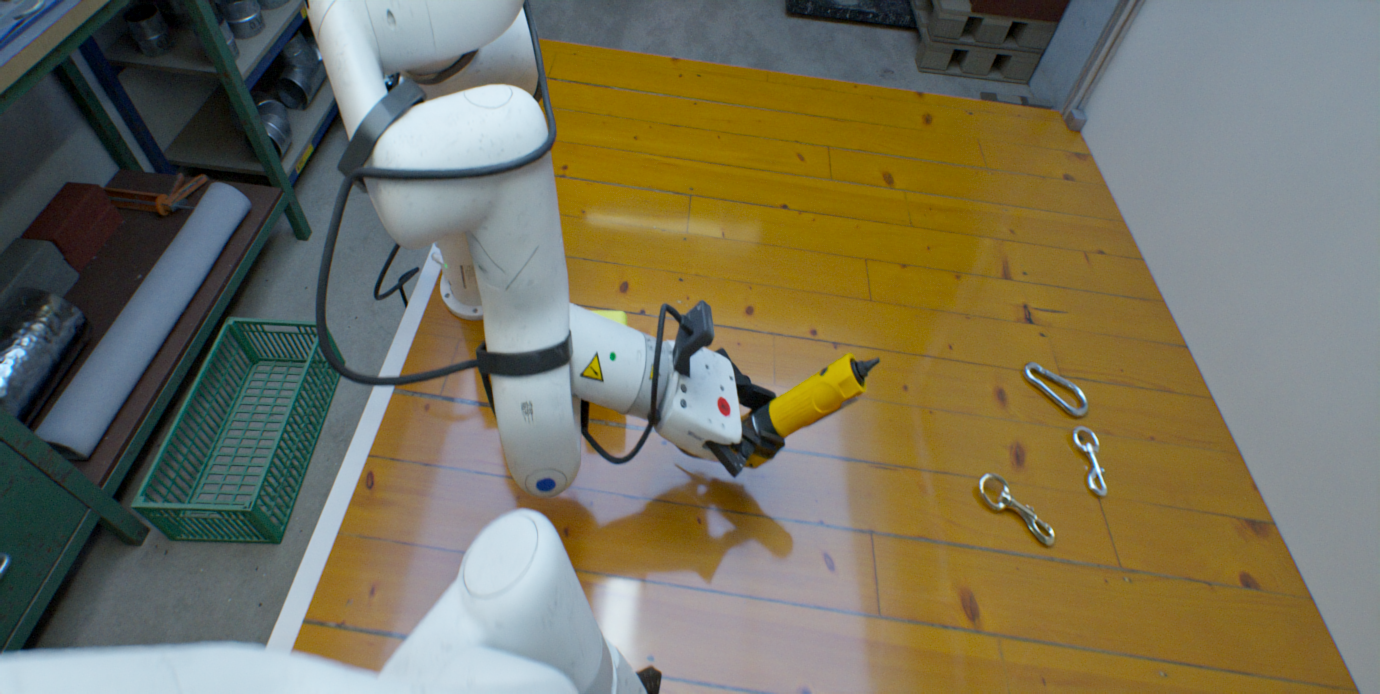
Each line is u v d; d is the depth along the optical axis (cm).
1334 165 78.2
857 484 80.6
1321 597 75.1
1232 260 91.4
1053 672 69.2
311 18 41.6
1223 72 95.9
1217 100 96.6
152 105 213.4
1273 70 87.6
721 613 70.3
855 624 70.7
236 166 217.0
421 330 89.6
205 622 147.1
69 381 156.8
